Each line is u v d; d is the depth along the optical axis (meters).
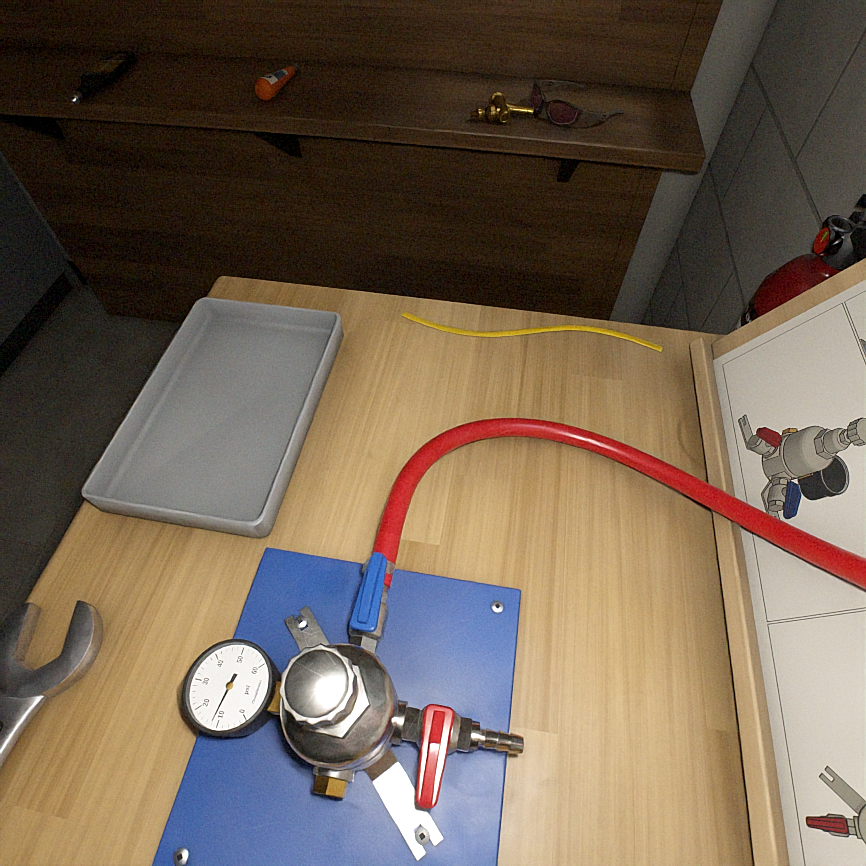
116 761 0.286
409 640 0.318
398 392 0.433
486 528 0.366
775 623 0.298
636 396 0.431
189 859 0.258
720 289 1.027
